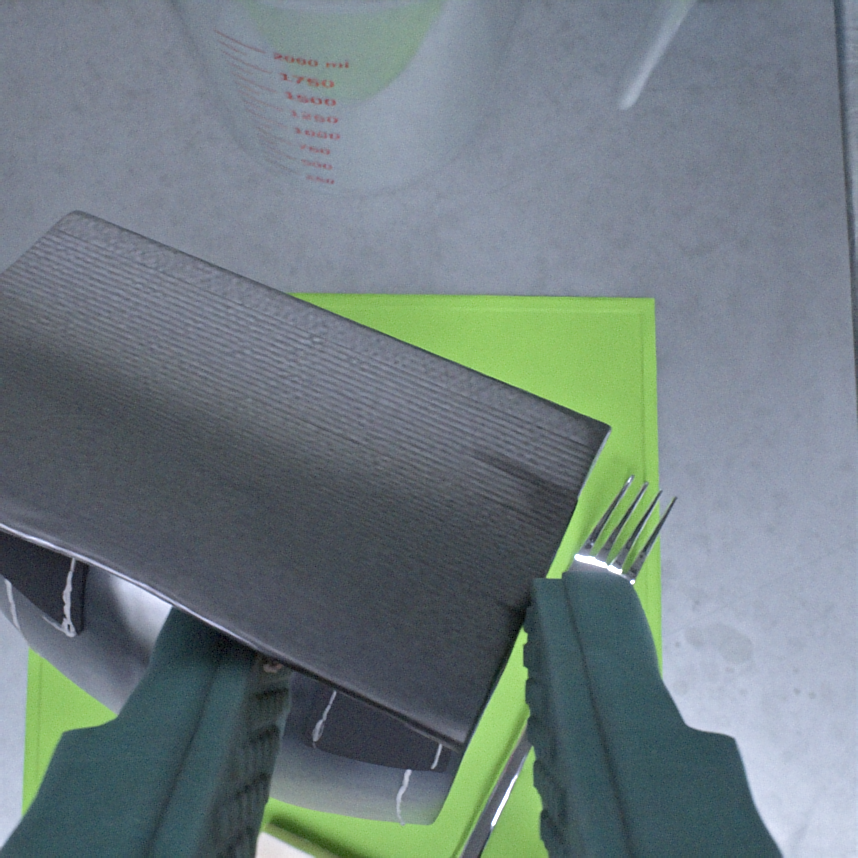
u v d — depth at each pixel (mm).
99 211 512
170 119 519
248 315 158
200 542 117
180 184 515
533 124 523
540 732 110
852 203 519
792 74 530
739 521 499
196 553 115
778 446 504
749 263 516
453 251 514
